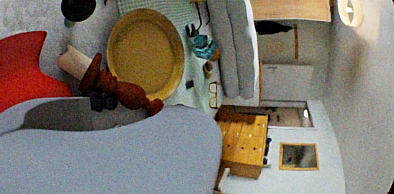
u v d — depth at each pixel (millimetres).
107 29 229
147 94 329
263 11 1729
